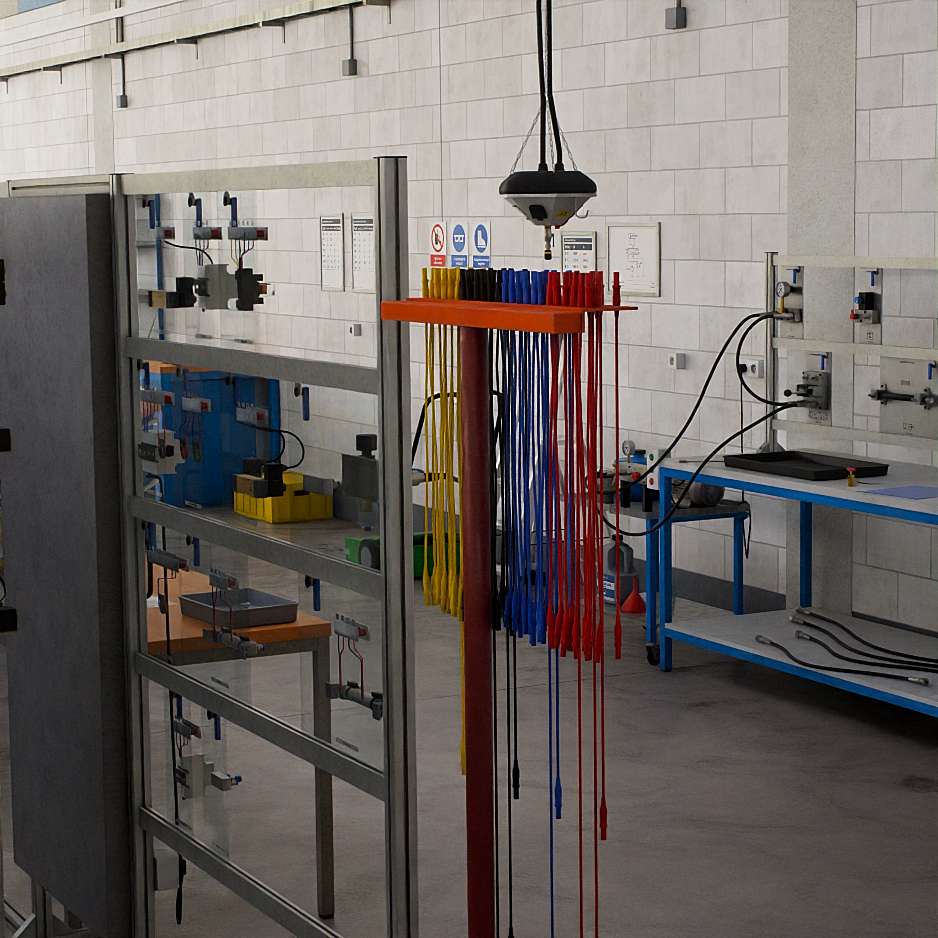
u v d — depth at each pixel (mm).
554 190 7478
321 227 13495
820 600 9266
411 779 3550
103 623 4657
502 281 3118
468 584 3031
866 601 8997
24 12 18526
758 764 7414
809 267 9189
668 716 8131
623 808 6888
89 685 4737
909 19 8538
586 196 7555
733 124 9610
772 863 6293
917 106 8527
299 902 5989
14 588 5195
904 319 8674
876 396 8324
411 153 12367
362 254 13004
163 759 7584
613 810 6866
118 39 16421
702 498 9101
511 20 11275
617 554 2896
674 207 10058
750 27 9456
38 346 4908
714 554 9948
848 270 8960
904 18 8564
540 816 6808
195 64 15183
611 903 5946
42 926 5395
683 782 7192
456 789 7139
